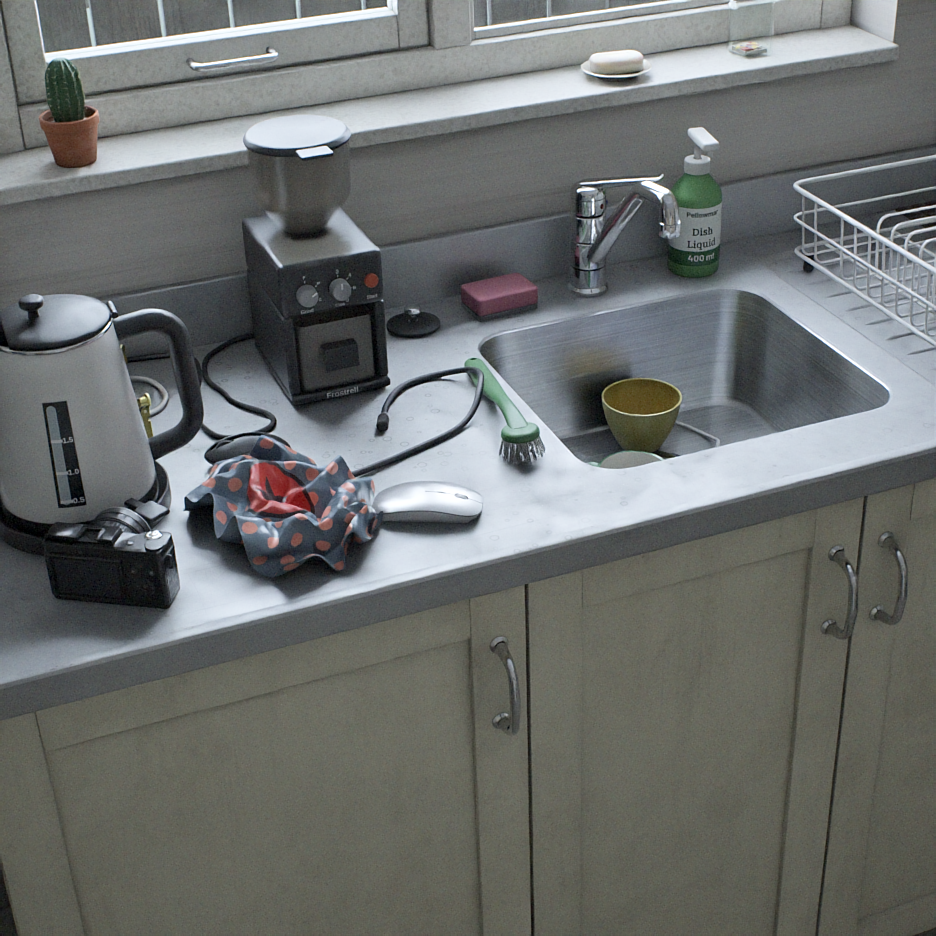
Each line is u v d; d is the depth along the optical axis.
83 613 1.474
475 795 1.703
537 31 2.066
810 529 1.695
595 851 1.820
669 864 1.880
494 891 1.776
